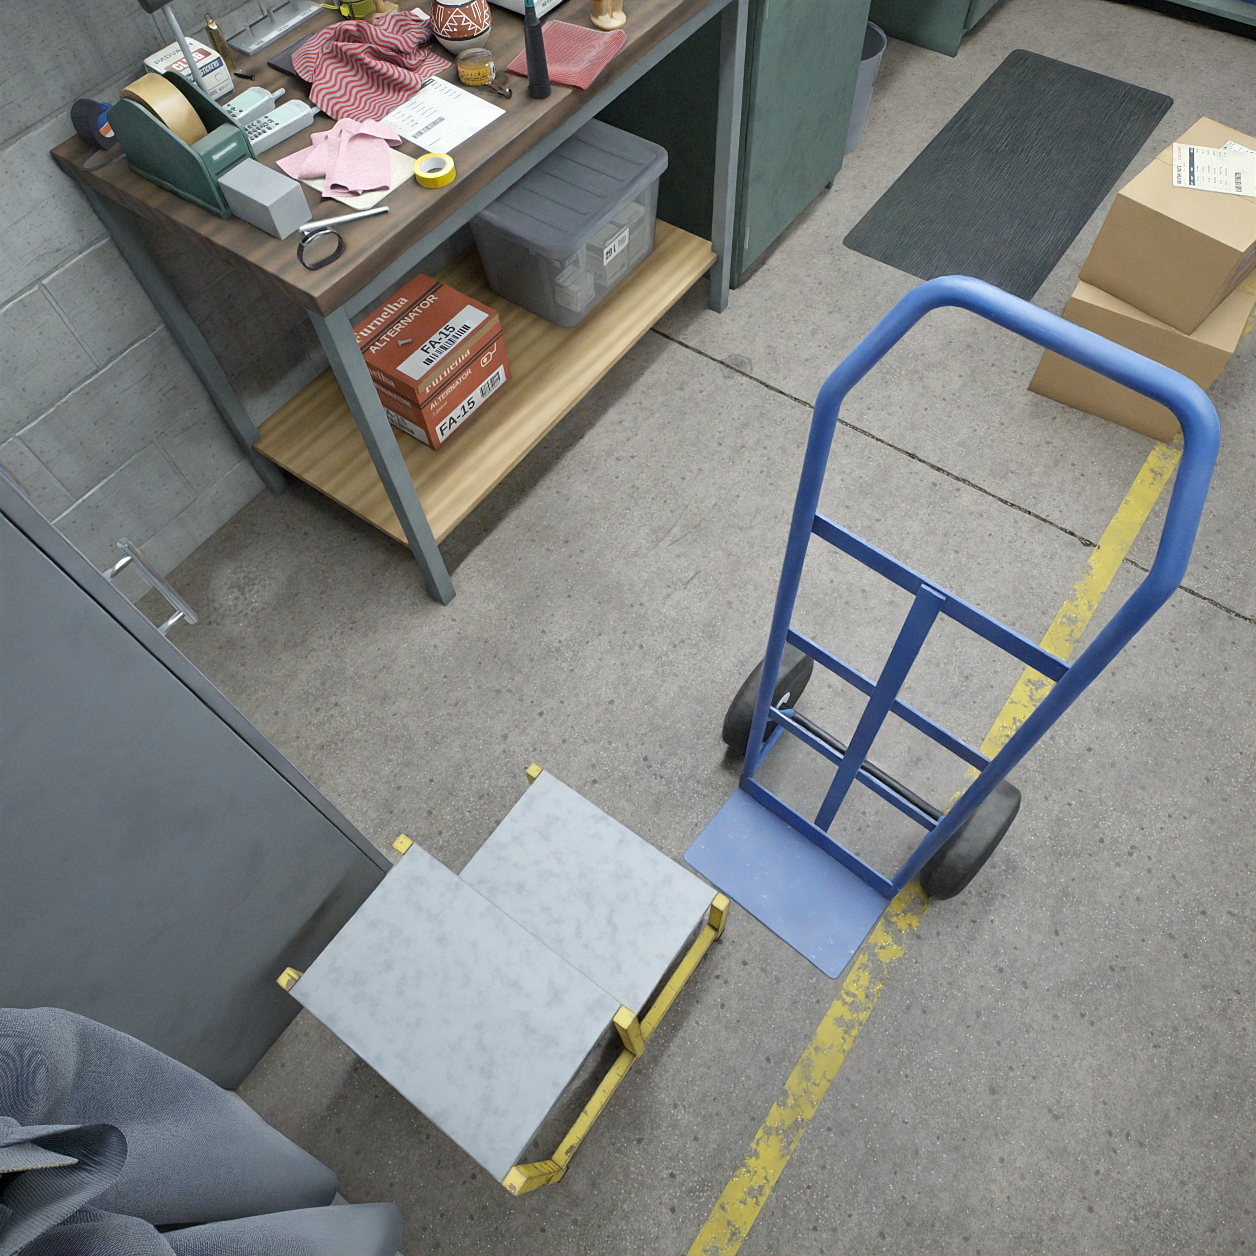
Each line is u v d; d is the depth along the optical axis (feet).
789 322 8.220
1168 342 6.746
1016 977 5.479
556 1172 4.595
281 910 4.668
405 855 4.297
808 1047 5.330
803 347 8.064
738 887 5.774
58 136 4.916
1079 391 7.472
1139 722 6.246
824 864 5.828
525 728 6.372
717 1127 5.146
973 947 5.570
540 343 7.324
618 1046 5.366
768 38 6.557
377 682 6.585
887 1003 5.432
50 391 5.593
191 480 6.828
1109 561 6.882
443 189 4.627
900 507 7.188
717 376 7.929
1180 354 6.767
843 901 5.712
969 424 7.575
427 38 5.152
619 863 5.068
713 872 5.825
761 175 7.564
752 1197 4.978
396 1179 5.074
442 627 6.791
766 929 5.661
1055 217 8.753
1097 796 6.004
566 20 5.355
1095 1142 5.051
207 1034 4.687
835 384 2.857
